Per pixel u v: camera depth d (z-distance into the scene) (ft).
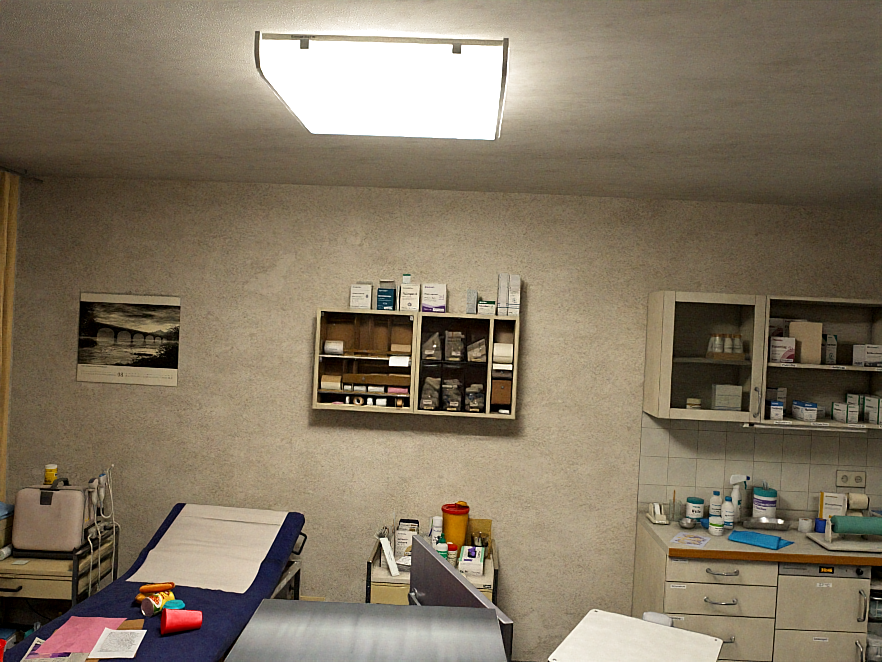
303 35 5.589
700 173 9.715
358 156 9.713
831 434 11.595
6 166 11.382
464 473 11.846
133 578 9.755
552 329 11.787
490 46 5.493
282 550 10.450
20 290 12.121
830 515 11.273
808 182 9.890
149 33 5.694
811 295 11.628
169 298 11.991
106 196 12.060
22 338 12.122
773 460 11.632
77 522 10.286
